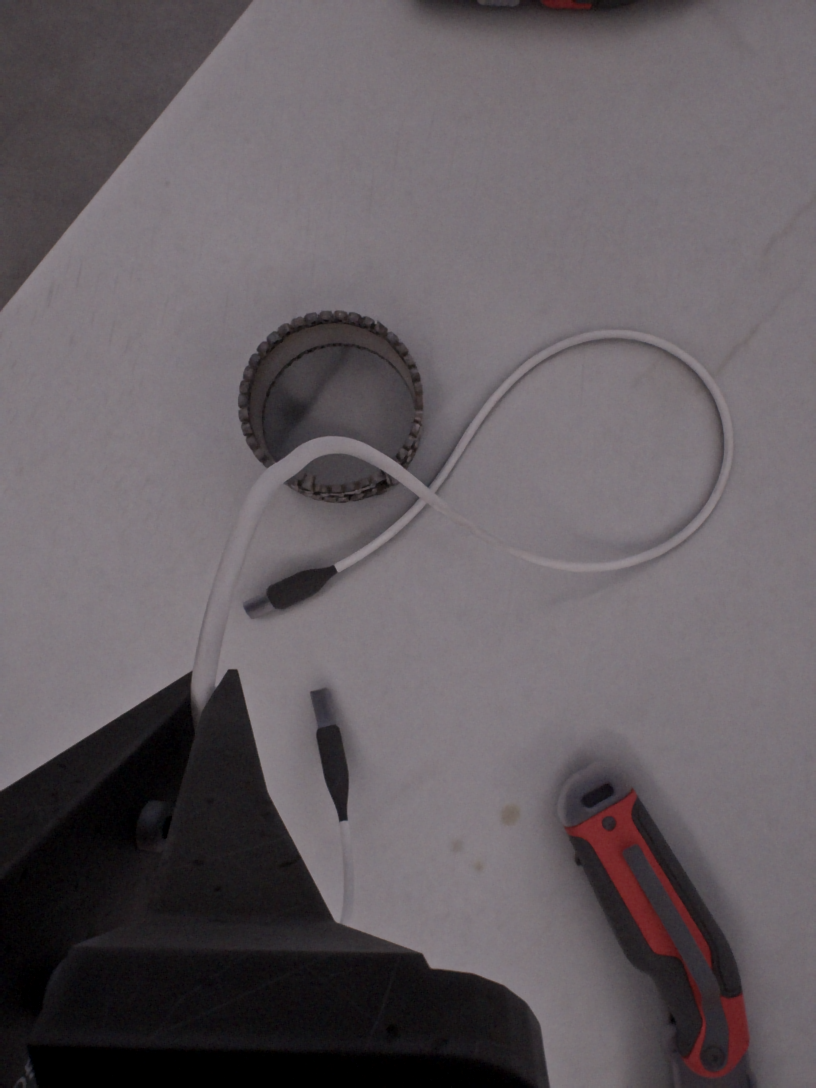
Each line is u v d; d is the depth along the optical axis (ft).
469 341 1.032
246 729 0.334
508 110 1.060
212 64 1.074
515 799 0.978
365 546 0.988
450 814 0.978
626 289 1.034
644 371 1.024
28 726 0.998
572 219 1.044
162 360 1.038
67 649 1.005
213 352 1.037
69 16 4.262
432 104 1.063
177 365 1.037
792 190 1.042
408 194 1.052
